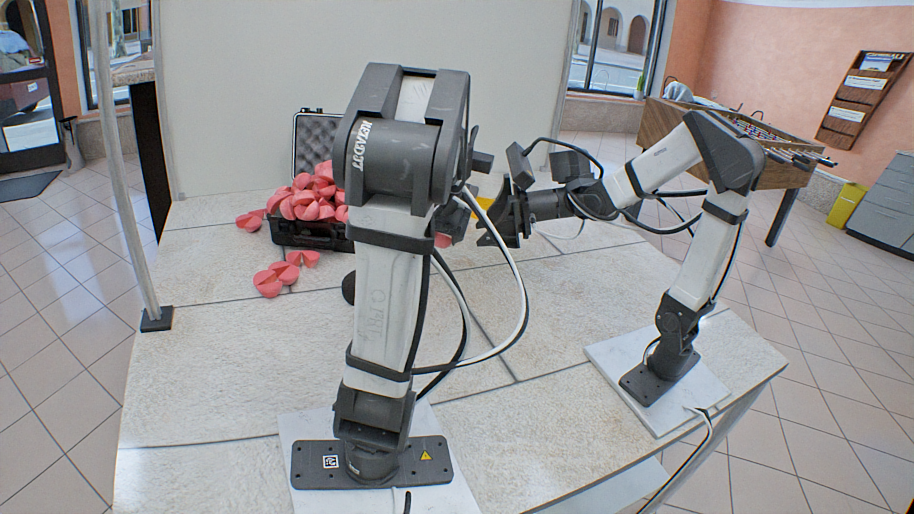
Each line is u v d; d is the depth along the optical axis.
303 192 0.882
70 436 1.153
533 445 0.551
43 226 2.351
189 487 0.451
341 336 0.721
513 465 0.523
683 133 0.514
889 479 1.118
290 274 0.819
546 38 1.218
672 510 1.087
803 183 2.406
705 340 0.739
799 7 3.509
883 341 1.789
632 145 4.718
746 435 1.311
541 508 0.481
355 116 0.338
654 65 5.007
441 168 0.315
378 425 0.438
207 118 1.046
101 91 0.483
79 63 3.034
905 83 2.867
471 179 1.350
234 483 0.469
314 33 1.024
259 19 0.960
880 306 2.097
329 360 0.672
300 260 0.895
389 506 0.456
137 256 0.624
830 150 3.474
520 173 0.673
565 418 0.591
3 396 1.216
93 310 1.738
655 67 5.029
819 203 3.648
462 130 0.664
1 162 3.061
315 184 0.959
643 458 0.533
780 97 3.926
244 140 1.111
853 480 1.116
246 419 0.558
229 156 1.120
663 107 2.368
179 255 0.890
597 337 0.748
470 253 0.973
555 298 0.845
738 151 0.440
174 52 0.928
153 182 1.265
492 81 1.245
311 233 0.926
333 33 1.039
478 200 1.180
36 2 2.558
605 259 0.986
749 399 0.730
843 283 2.336
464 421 0.585
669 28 4.631
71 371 1.404
